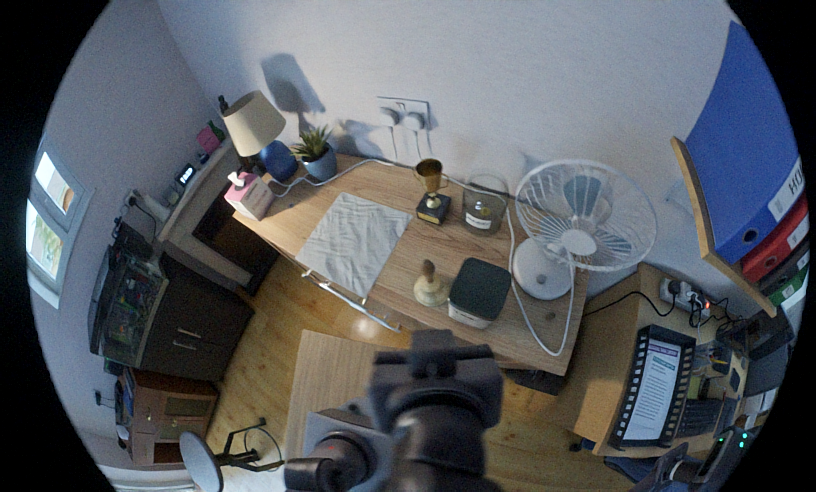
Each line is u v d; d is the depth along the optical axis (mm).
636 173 375
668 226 405
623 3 131
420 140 641
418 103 521
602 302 762
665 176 325
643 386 376
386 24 363
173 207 823
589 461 724
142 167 642
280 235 687
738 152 86
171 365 760
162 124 668
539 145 475
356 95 580
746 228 84
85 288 332
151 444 396
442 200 617
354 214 682
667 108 222
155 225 773
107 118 305
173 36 425
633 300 548
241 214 766
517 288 528
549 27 249
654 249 491
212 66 616
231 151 1063
